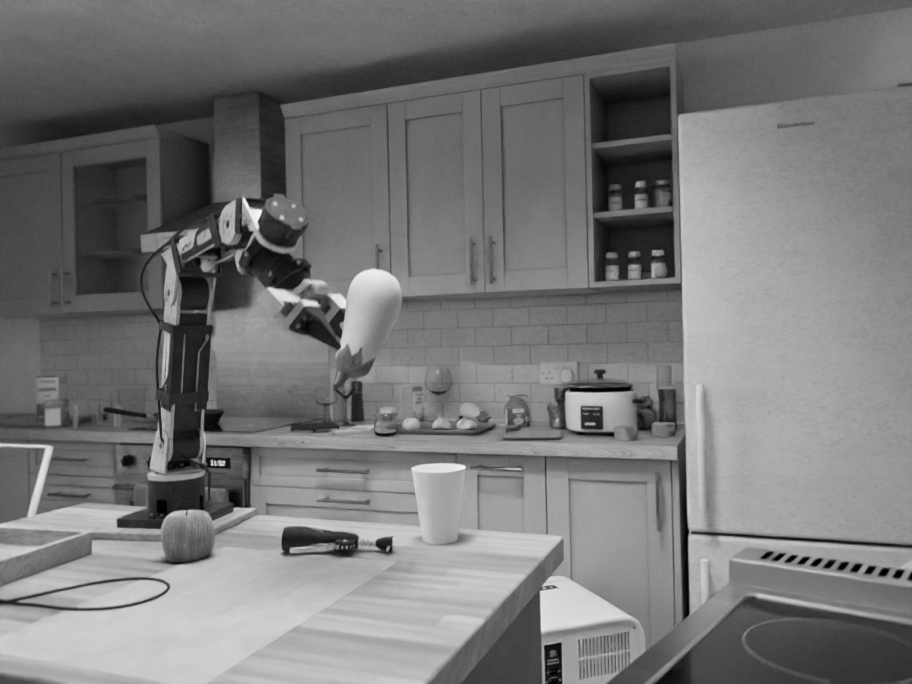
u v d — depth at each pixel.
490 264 2.660
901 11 2.537
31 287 3.511
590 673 1.930
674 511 2.241
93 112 3.439
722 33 2.711
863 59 2.578
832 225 1.983
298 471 2.710
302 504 2.695
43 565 1.076
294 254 2.996
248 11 2.447
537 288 2.645
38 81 3.032
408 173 2.828
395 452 2.565
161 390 1.284
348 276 2.920
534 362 2.983
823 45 2.621
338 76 3.053
